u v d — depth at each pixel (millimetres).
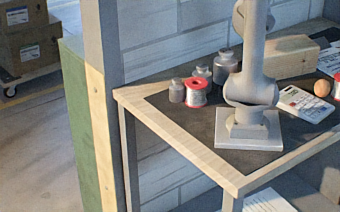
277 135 1148
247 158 1102
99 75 1353
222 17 1513
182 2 1389
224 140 1135
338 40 1614
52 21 3029
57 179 2400
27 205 2244
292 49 1365
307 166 1856
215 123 1219
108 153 1497
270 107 1108
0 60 3082
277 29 1699
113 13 1261
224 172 1065
